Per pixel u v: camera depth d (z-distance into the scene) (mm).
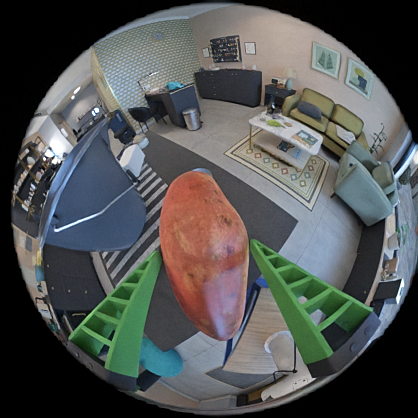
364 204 665
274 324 313
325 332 422
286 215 305
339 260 817
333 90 757
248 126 1745
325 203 1083
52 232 70
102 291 910
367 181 536
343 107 788
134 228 280
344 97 690
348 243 855
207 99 2561
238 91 1849
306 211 1086
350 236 877
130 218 256
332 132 1011
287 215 304
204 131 1804
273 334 289
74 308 324
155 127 2207
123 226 236
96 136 129
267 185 1257
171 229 84
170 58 1245
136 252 308
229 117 1934
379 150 690
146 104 1880
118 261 301
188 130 1879
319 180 1199
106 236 193
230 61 1415
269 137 1369
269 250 85
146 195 385
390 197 362
